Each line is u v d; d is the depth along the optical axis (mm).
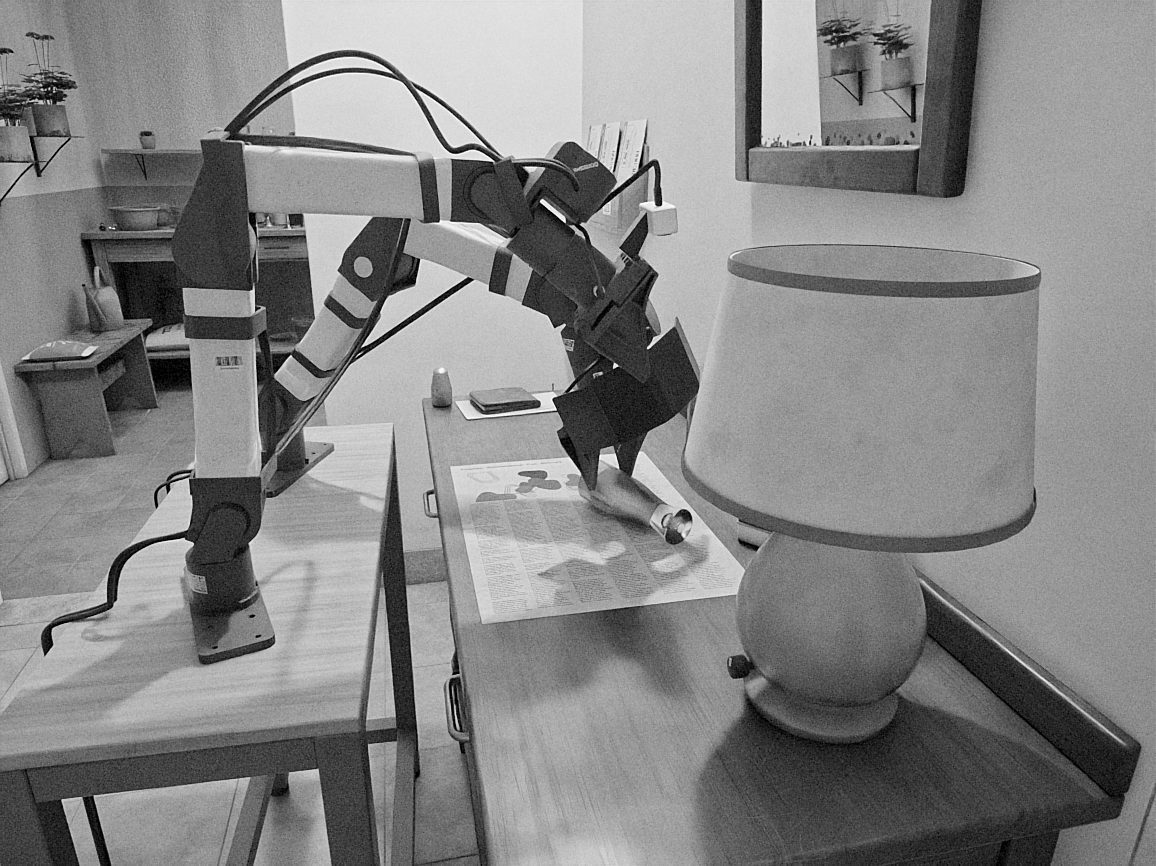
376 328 2111
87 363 3161
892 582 579
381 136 1956
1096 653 600
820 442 486
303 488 1133
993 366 469
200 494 757
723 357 542
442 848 1478
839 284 466
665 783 575
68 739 648
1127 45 540
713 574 859
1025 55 626
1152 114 526
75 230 3834
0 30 3218
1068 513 616
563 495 1057
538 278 960
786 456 499
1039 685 621
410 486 2283
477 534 948
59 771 645
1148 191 532
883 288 456
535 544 924
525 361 2231
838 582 575
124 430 3694
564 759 597
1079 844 628
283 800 1587
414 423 2222
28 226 3341
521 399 1398
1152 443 543
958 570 746
